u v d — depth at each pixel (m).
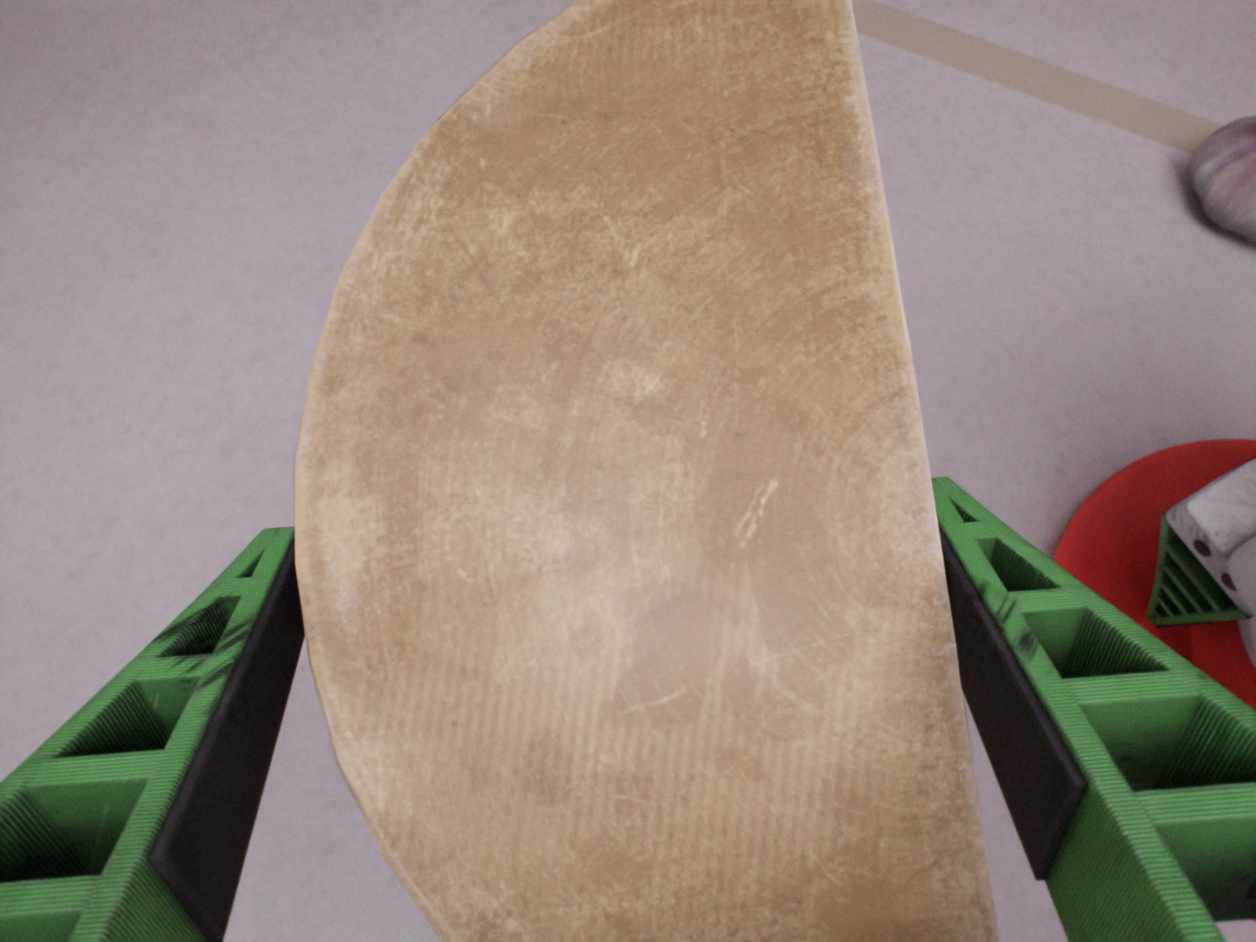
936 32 0.438
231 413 0.345
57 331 0.361
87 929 0.063
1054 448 0.338
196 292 0.370
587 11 0.100
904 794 0.092
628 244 0.096
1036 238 0.383
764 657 0.092
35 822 0.076
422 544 0.092
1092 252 0.379
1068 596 0.087
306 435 0.093
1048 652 0.090
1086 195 0.393
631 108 0.098
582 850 0.090
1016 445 0.339
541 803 0.090
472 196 0.097
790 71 0.099
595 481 0.093
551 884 0.090
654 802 0.090
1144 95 0.420
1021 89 0.421
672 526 0.093
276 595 0.095
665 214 0.097
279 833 0.279
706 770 0.091
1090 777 0.069
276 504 0.328
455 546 0.092
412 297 0.095
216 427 0.342
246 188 0.394
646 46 0.099
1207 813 0.066
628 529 0.093
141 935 0.067
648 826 0.090
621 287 0.096
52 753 0.077
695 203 0.097
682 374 0.095
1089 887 0.071
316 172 0.398
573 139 0.098
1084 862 0.071
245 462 0.336
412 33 0.438
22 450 0.338
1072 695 0.076
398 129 0.410
